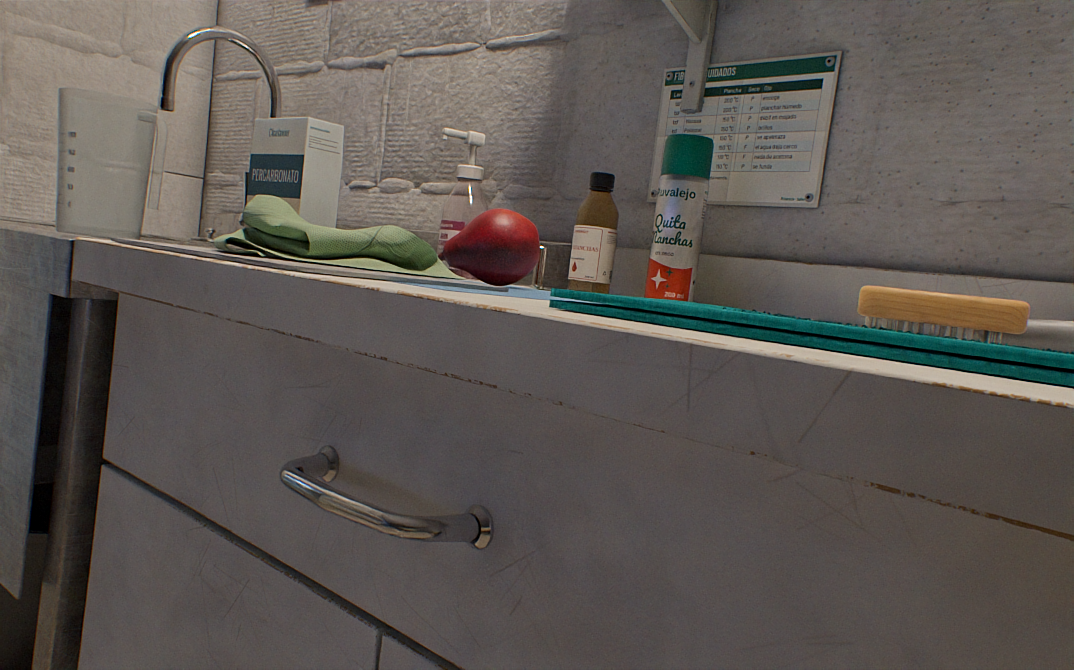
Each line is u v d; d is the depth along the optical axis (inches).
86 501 30.04
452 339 15.49
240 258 21.25
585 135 45.93
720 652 13.18
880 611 11.60
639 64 43.67
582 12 46.38
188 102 73.50
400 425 18.63
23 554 30.40
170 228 73.75
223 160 72.96
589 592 14.92
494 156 50.65
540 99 48.33
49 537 30.56
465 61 52.68
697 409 11.96
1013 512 9.33
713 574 13.29
